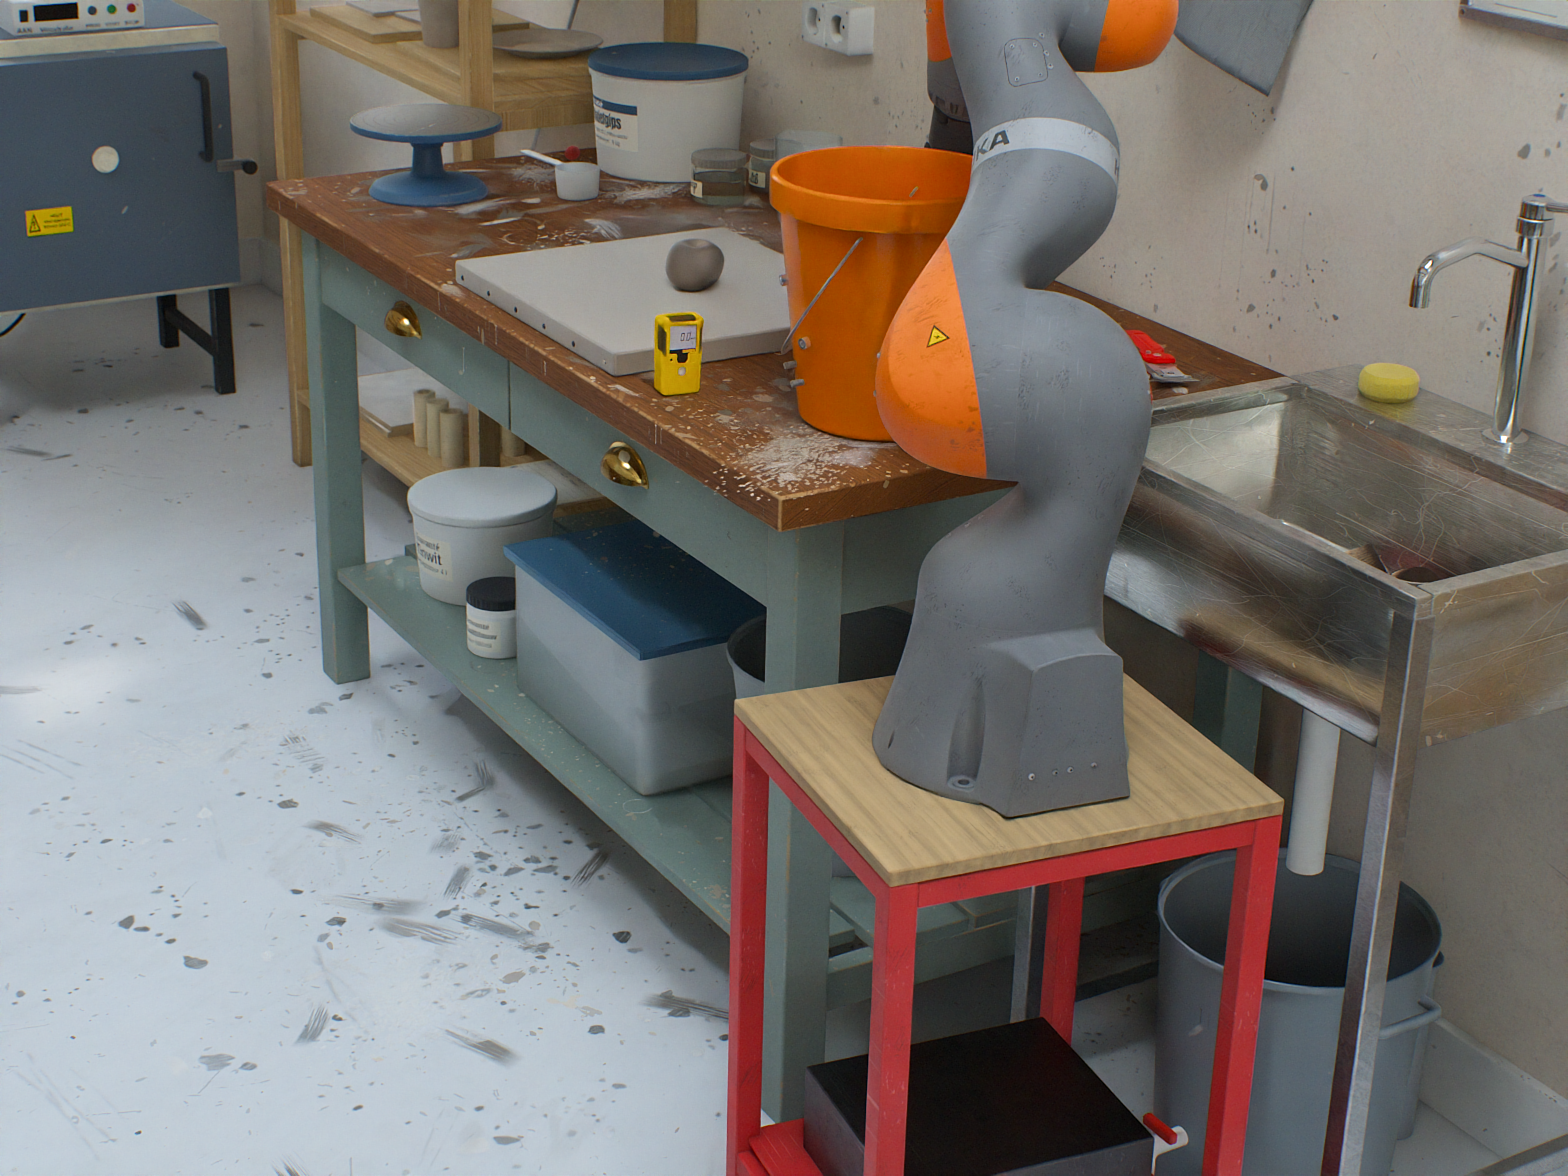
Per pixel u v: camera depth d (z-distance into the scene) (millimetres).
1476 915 2875
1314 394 2778
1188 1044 2693
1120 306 3241
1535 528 2534
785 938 2812
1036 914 2861
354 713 3903
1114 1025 3132
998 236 2227
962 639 2257
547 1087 2976
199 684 3986
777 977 2844
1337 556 2308
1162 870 3128
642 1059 3036
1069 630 2256
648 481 2912
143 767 3716
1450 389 2761
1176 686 3284
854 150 2803
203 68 4947
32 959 3211
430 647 3654
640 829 3156
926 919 2967
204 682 3994
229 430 5108
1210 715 3080
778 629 2694
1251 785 2319
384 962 3227
